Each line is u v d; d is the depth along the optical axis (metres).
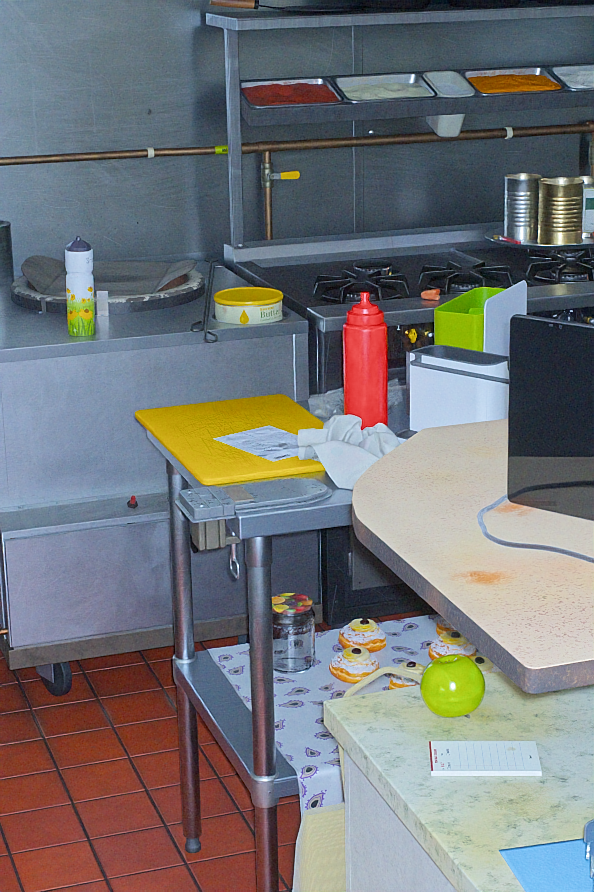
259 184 4.824
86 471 3.969
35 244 4.666
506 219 4.721
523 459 1.868
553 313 4.235
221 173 4.780
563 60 5.020
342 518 2.772
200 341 3.969
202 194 4.779
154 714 4.087
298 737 3.036
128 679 4.276
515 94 4.688
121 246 4.744
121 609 3.996
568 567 1.710
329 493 2.800
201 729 4.008
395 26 4.827
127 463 3.996
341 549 4.172
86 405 3.926
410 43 4.854
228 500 2.743
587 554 1.743
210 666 3.330
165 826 3.589
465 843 1.830
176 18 4.621
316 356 4.070
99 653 4.026
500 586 1.665
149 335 3.927
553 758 2.009
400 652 3.375
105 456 3.974
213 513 2.717
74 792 3.731
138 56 4.616
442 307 3.197
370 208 4.952
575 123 5.088
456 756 2.004
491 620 1.586
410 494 1.931
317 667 3.315
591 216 4.723
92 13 4.546
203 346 3.978
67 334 3.950
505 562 1.726
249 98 4.527
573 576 1.687
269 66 4.741
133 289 4.235
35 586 3.908
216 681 3.265
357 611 4.243
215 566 4.041
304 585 4.134
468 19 4.555
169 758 3.873
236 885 3.364
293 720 3.100
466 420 2.998
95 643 4.015
